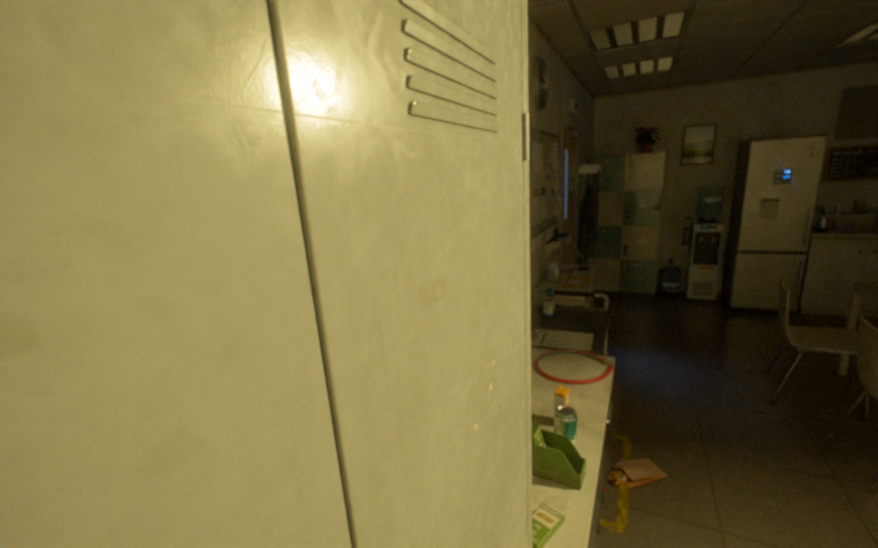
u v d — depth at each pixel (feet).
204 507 0.528
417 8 0.916
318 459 0.718
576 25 8.213
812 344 9.091
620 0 7.099
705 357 11.717
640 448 8.160
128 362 0.438
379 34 0.809
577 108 12.370
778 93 14.556
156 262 0.458
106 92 0.407
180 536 0.501
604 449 8.199
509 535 1.975
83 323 0.401
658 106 16.184
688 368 11.162
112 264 0.420
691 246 15.900
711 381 10.438
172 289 0.476
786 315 9.033
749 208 13.934
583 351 6.018
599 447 3.882
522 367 2.020
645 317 15.030
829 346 8.870
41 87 0.363
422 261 1.023
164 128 0.458
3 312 0.350
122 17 0.416
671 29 8.952
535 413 4.489
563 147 11.562
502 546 1.869
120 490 0.438
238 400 0.564
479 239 1.378
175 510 0.494
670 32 9.229
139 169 0.438
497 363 1.641
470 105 1.222
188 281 0.492
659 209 15.769
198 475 0.518
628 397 9.966
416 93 0.950
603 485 6.725
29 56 0.355
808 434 8.250
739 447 8.008
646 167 15.584
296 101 0.628
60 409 0.388
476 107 1.266
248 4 0.544
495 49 1.414
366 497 0.859
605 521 6.537
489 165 1.426
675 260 17.364
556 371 5.386
